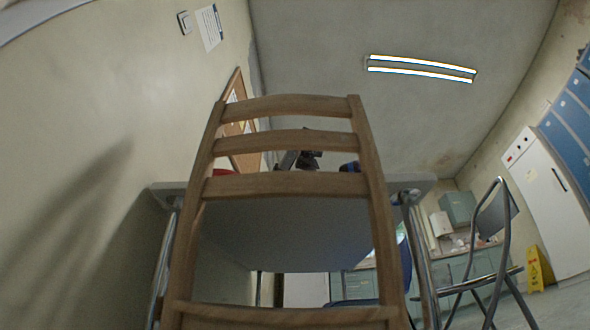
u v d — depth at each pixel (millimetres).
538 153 1215
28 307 113
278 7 1445
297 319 252
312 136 425
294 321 251
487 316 306
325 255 938
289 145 413
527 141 1356
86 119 273
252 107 486
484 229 638
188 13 574
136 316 351
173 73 565
